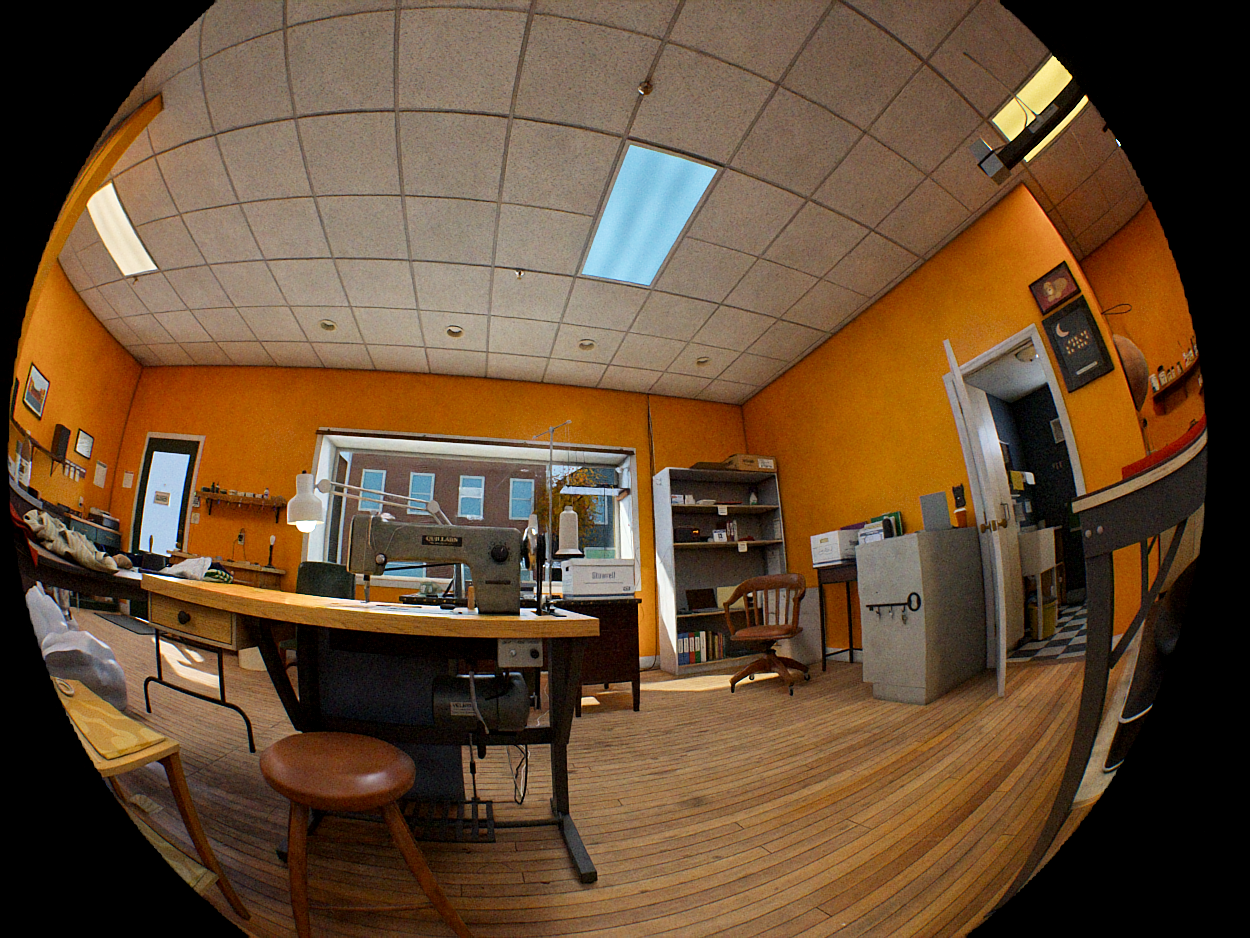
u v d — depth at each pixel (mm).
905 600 1940
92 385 2177
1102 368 1232
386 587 3525
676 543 3868
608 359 4164
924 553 1912
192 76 733
